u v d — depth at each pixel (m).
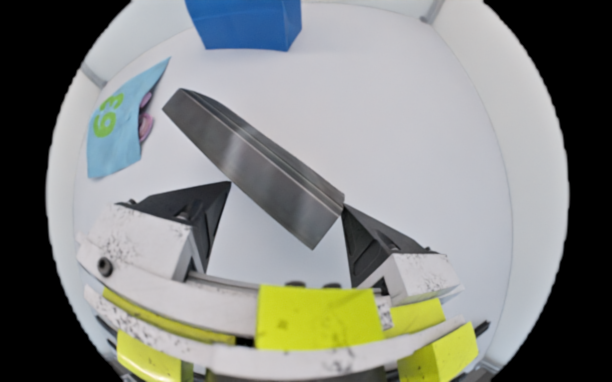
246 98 0.241
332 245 0.212
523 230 0.178
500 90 0.184
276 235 0.213
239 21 0.193
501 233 0.211
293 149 0.229
